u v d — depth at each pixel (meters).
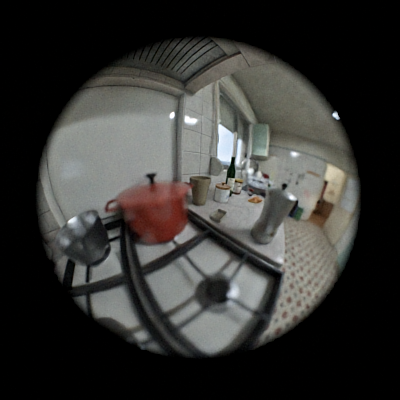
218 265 0.172
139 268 0.123
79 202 0.111
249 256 0.162
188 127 0.391
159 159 0.308
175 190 0.192
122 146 0.187
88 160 0.111
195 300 0.091
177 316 0.054
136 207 0.125
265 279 0.108
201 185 0.379
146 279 0.116
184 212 0.217
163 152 0.307
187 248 0.199
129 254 0.164
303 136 0.795
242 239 0.238
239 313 0.052
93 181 0.146
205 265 0.174
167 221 0.170
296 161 1.283
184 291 0.109
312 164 0.879
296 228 1.149
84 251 0.053
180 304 0.080
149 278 0.121
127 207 0.125
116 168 0.200
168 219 0.171
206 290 0.102
